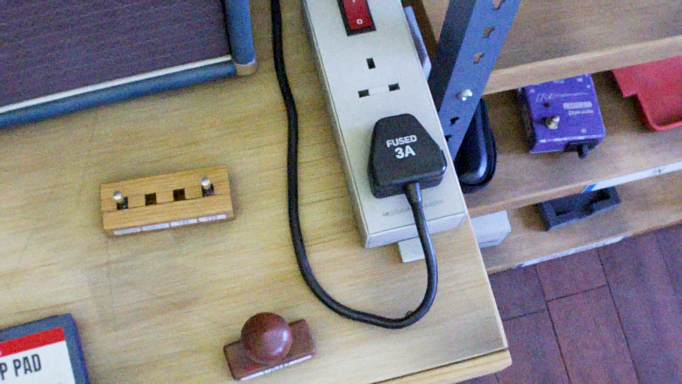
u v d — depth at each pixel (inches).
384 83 23.46
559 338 58.20
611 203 55.95
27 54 20.80
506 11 22.07
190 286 22.55
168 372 21.73
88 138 23.90
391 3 24.38
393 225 22.06
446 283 22.88
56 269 22.53
